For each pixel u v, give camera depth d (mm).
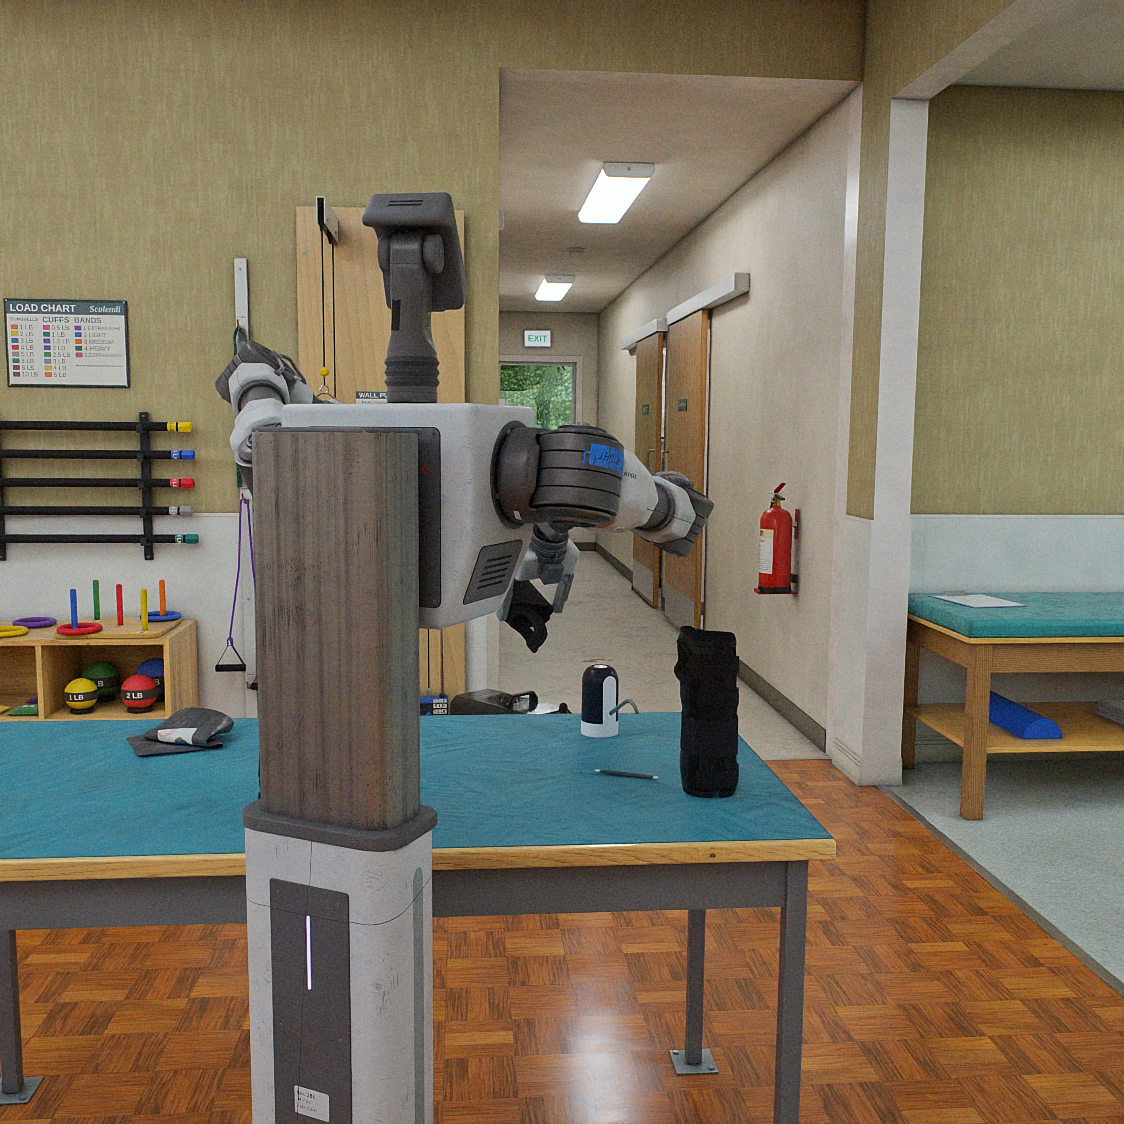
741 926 3038
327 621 1167
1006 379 4440
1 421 4055
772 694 5490
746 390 6003
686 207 6639
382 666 1156
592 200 6169
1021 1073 2347
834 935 2988
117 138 4037
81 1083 2282
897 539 4167
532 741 2099
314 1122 1224
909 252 4043
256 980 1240
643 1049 2426
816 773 4421
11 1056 2227
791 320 5179
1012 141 4328
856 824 3844
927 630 4262
